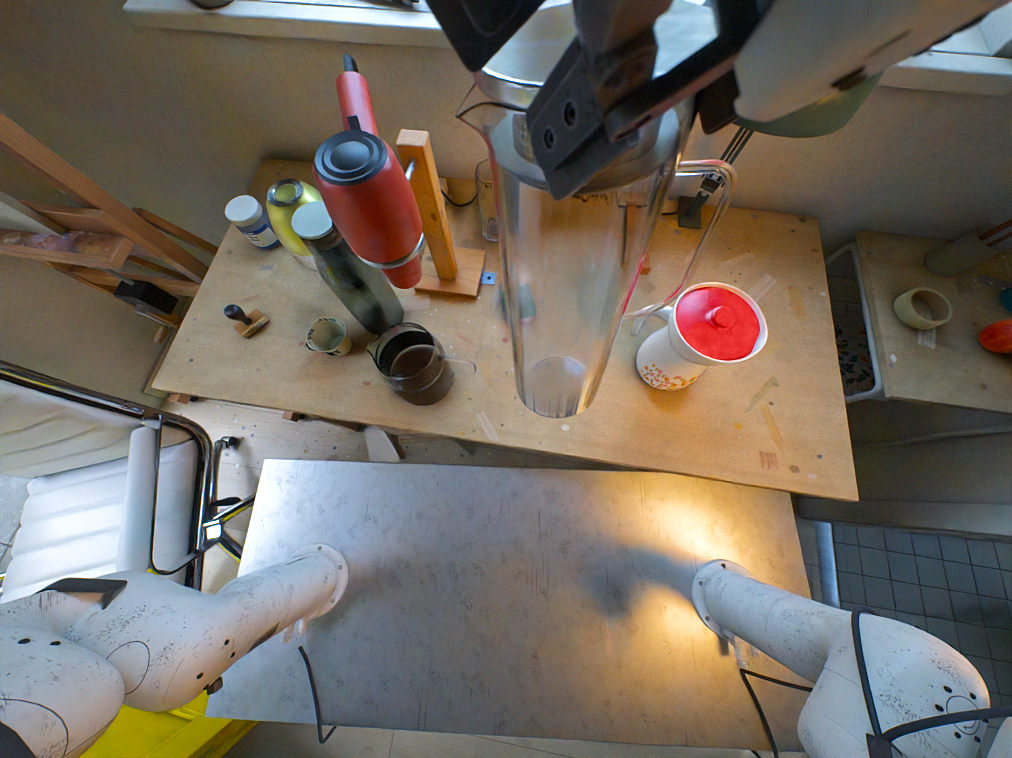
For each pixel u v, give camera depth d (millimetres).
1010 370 654
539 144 108
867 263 734
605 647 559
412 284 463
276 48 619
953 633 1143
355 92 374
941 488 868
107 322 1222
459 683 548
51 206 665
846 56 53
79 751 240
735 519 613
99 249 692
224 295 721
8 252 703
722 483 632
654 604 576
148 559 710
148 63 680
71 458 826
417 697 544
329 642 570
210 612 344
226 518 1190
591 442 610
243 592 397
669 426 616
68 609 310
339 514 631
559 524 617
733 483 608
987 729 1063
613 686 543
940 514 852
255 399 649
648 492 631
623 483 636
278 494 644
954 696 279
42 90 774
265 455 1378
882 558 1216
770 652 432
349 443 1385
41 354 1066
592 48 60
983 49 481
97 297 1183
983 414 810
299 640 571
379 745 1087
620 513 621
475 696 543
